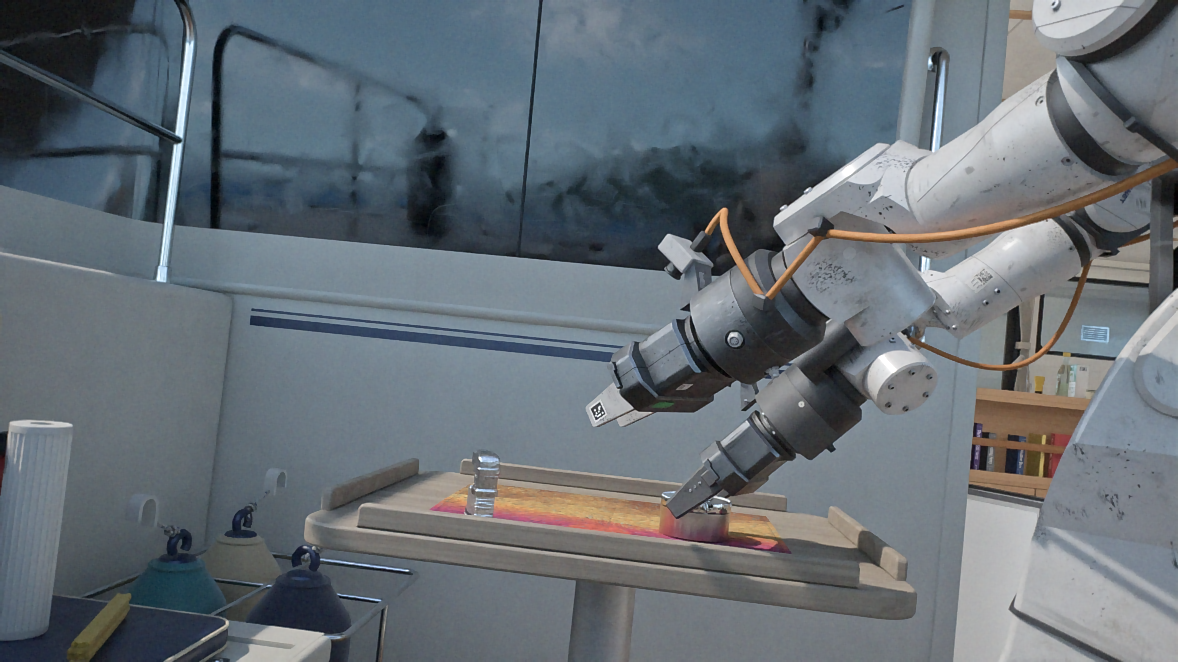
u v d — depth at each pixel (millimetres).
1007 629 2145
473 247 1875
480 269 1872
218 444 1929
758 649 1812
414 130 1873
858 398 858
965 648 2234
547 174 1852
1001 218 512
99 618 1029
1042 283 829
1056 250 819
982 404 3490
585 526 918
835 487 1815
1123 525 581
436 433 1890
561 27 1832
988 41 1826
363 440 1902
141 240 1909
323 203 1901
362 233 1896
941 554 1785
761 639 1813
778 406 866
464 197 1871
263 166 1909
